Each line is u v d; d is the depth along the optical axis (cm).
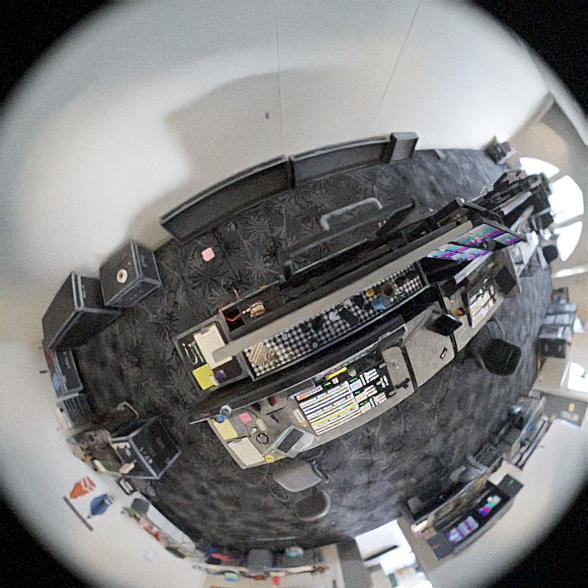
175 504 211.8
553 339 161.0
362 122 173.0
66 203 80.1
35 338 151.7
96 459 145.7
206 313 239.1
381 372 156.2
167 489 215.6
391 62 73.7
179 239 238.2
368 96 127.3
